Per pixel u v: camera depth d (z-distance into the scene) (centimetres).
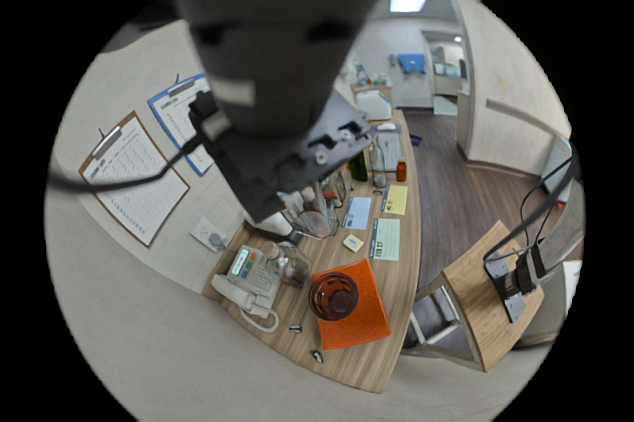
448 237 92.7
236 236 52.0
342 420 7.2
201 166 38.0
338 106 7.3
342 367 21.6
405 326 23.0
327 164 7.7
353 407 10.5
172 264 32.1
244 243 55.4
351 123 7.7
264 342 29.9
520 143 49.5
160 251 28.9
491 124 69.1
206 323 23.3
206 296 40.2
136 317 7.7
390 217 41.6
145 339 6.2
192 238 38.6
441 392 9.7
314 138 7.0
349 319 26.2
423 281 83.5
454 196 110.2
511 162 74.4
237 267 43.5
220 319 30.6
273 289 37.7
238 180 8.4
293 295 37.0
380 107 81.1
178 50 15.2
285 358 26.0
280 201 8.9
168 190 29.7
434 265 86.3
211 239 40.6
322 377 20.9
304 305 34.3
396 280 30.4
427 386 14.6
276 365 20.8
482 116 70.7
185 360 8.7
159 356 5.8
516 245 16.8
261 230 51.1
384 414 7.7
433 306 69.8
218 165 8.1
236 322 35.5
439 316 63.5
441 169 136.0
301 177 7.4
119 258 13.4
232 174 8.3
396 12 71.5
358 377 19.0
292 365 23.3
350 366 21.3
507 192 77.2
